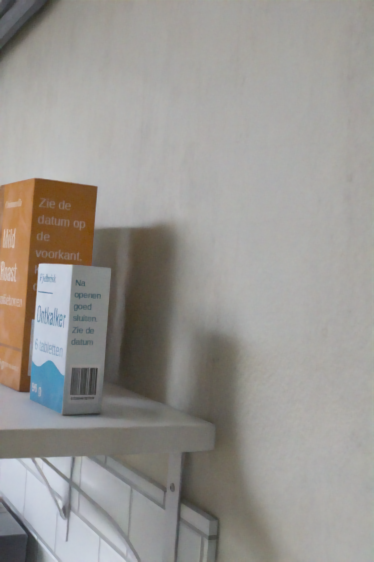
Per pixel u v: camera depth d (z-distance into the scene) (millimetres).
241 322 614
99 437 570
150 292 774
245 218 618
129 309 820
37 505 1039
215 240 661
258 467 578
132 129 845
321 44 541
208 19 699
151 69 809
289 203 564
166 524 680
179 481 664
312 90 547
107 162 908
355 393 484
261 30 615
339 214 511
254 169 611
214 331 652
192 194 705
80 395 612
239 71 642
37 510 1038
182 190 724
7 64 1409
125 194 851
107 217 896
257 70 616
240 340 613
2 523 1028
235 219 633
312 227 537
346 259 501
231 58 656
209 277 666
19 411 610
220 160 662
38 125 1191
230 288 633
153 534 711
